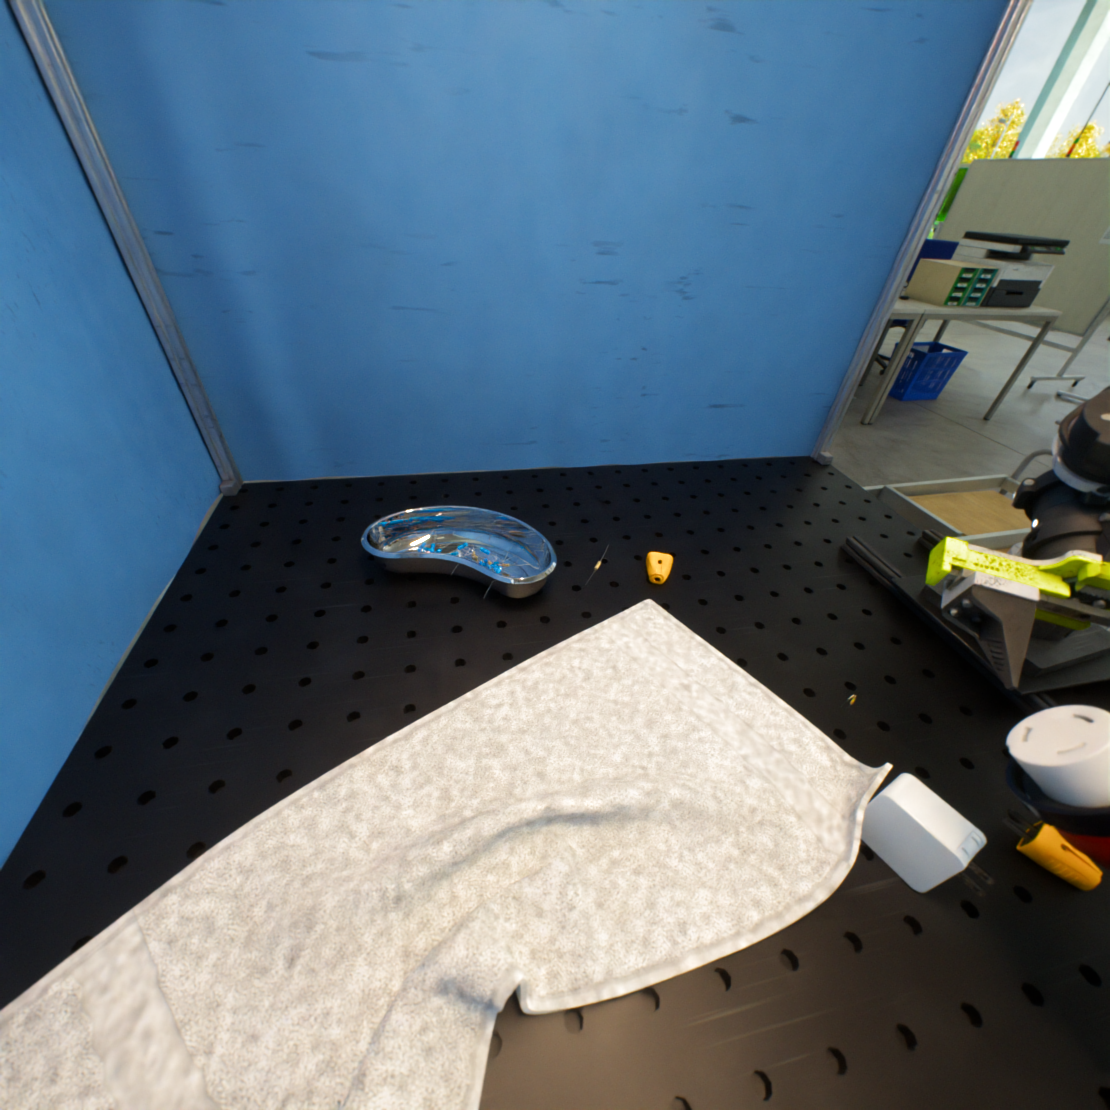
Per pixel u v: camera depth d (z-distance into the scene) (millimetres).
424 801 394
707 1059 290
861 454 3069
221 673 485
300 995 299
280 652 509
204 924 323
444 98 540
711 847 378
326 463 782
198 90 498
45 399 428
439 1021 287
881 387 3293
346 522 699
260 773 409
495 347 717
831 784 426
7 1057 272
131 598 516
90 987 296
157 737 428
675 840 382
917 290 3225
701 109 588
